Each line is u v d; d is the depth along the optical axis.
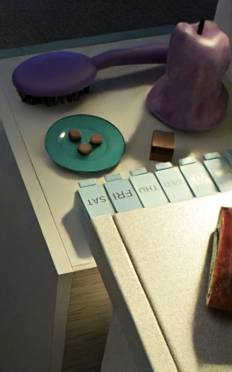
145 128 0.949
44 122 0.948
